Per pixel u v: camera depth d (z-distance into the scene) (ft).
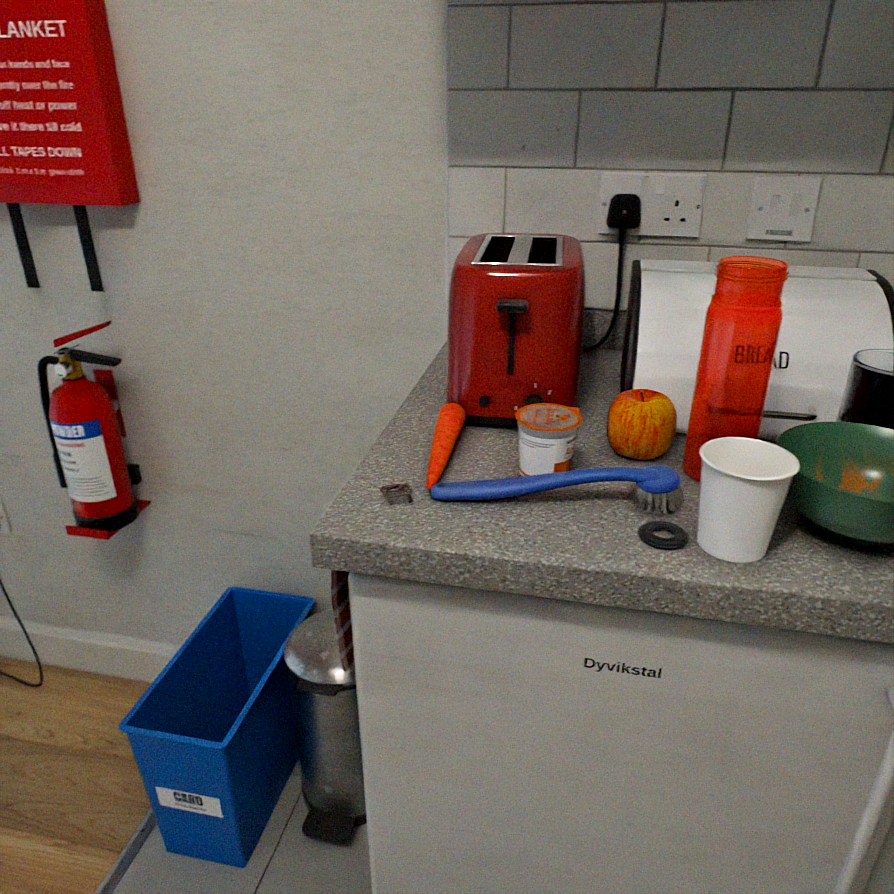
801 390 2.724
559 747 2.498
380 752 2.701
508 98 3.417
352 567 2.263
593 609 2.226
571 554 2.143
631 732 2.400
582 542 2.200
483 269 2.707
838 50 3.071
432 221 3.769
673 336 2.829
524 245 3.083
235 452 4.671
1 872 4.360
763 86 3.183
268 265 4.067
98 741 5.232
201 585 5.245
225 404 4.528
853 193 3.287
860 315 2.755
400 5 3.371
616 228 3.539
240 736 4.071
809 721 2.229
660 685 2.291
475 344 2.789
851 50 3.061
